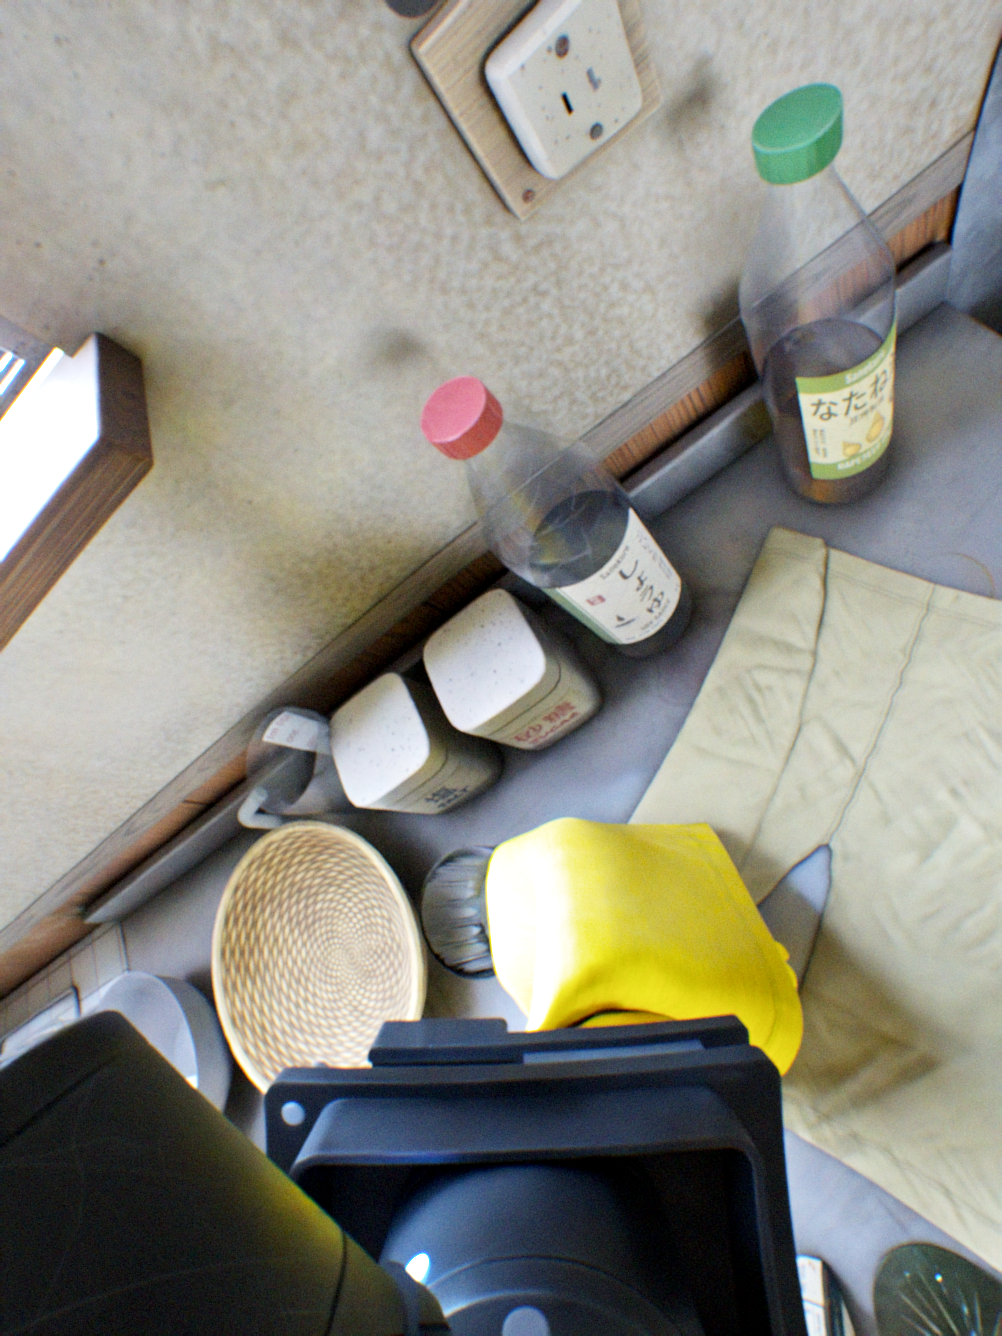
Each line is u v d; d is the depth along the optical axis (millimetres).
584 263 319
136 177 212
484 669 426
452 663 440
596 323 355
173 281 245
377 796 441
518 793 505
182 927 658
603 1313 72
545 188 266
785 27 260
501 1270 77
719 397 453
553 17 200
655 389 414
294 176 233
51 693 401
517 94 212
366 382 327
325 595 446
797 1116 342
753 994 236
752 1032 229
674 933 249
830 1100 337
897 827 362
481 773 492
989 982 316
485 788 516
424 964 456
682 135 280
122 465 220
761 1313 96
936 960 331
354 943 537
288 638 466
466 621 444
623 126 255
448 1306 74
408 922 447
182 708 476
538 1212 87
